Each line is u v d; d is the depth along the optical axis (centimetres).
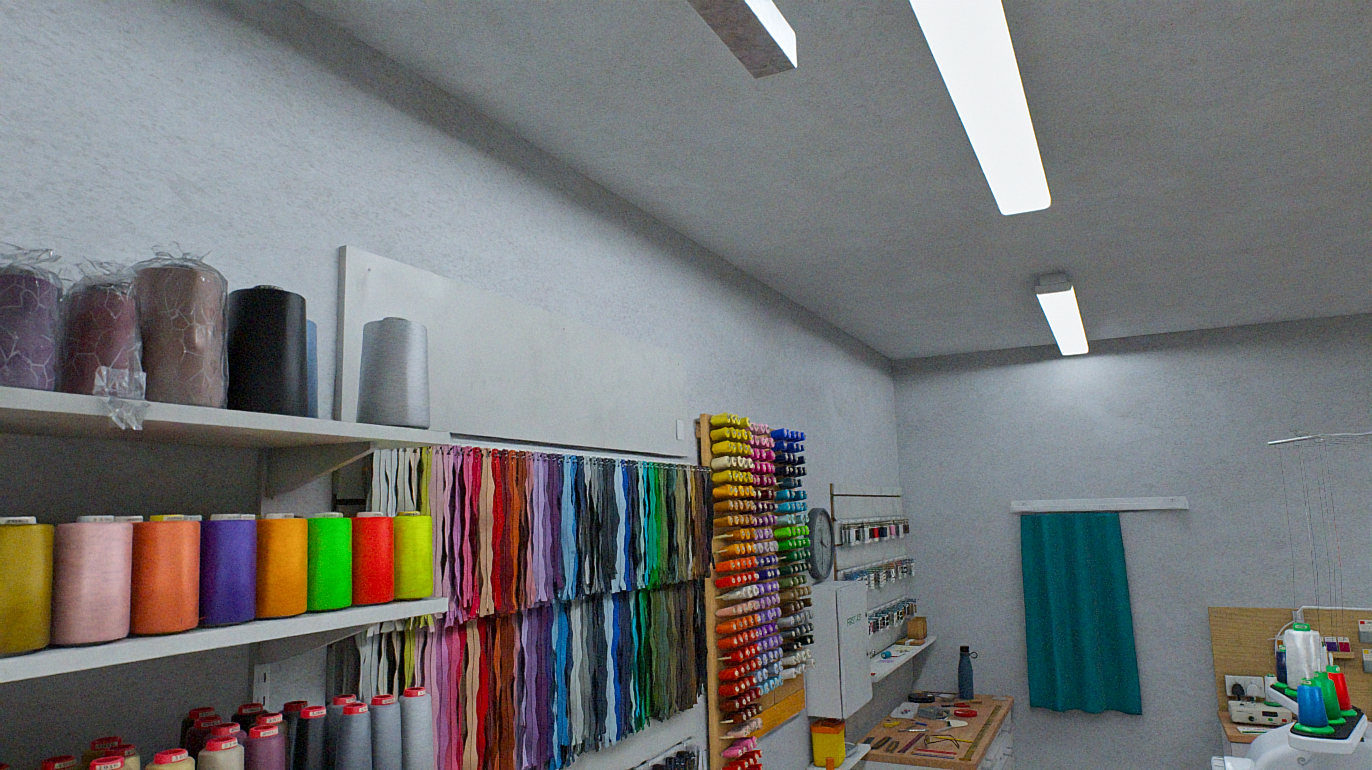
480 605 156.0
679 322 256.6
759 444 286.8
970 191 234.2
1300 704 138.2
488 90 172.0
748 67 115.6
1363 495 396.2
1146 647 427.2
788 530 301.5
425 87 166.8
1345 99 185.5
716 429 264.3
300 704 113.4
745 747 248.4
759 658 269.7
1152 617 427.6
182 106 121.7
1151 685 424.5
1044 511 453.1
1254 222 266.7
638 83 170.8
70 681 102.7
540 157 199.5
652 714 222.0
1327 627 393.3
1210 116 192.1
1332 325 408.7
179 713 113.9
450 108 172.8
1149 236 278.1
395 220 156.6
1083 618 428.1
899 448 492.0
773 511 306.4
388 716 114.7
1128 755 425.4
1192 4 148.4
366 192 151.0
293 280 135.8
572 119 185.6
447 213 169.3
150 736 110.3
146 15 118.2
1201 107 187.5
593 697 193.6
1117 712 429.6
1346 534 397.3
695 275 269.5
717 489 255.3
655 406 234.9
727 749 249.9
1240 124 196.6
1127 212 254.5
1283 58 167.5
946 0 133.0
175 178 119.8
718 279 285.3
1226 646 409.4
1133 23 153.9
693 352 263.4
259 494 126.4
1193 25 155.0
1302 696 138.0
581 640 188.4
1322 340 409.8
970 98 165.2
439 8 144.0
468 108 177.8
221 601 95.2
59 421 88.0
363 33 150.8
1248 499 415.5
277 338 104.8
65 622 81.9
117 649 83.6
